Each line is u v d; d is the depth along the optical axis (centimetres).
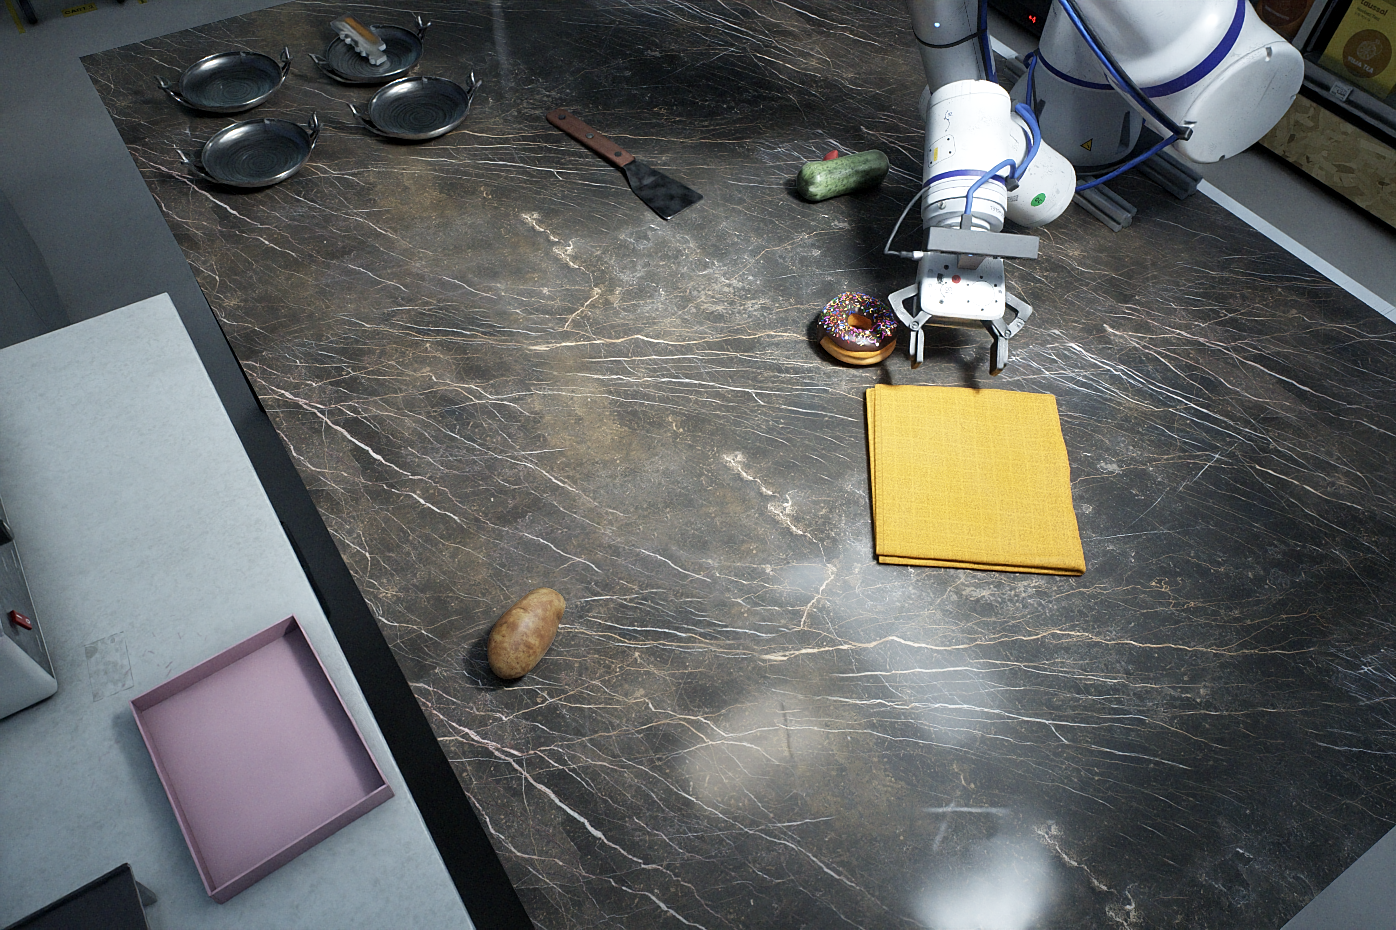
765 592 108.6
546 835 92.7
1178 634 106.9
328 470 116.8
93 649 99.1
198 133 153.9
